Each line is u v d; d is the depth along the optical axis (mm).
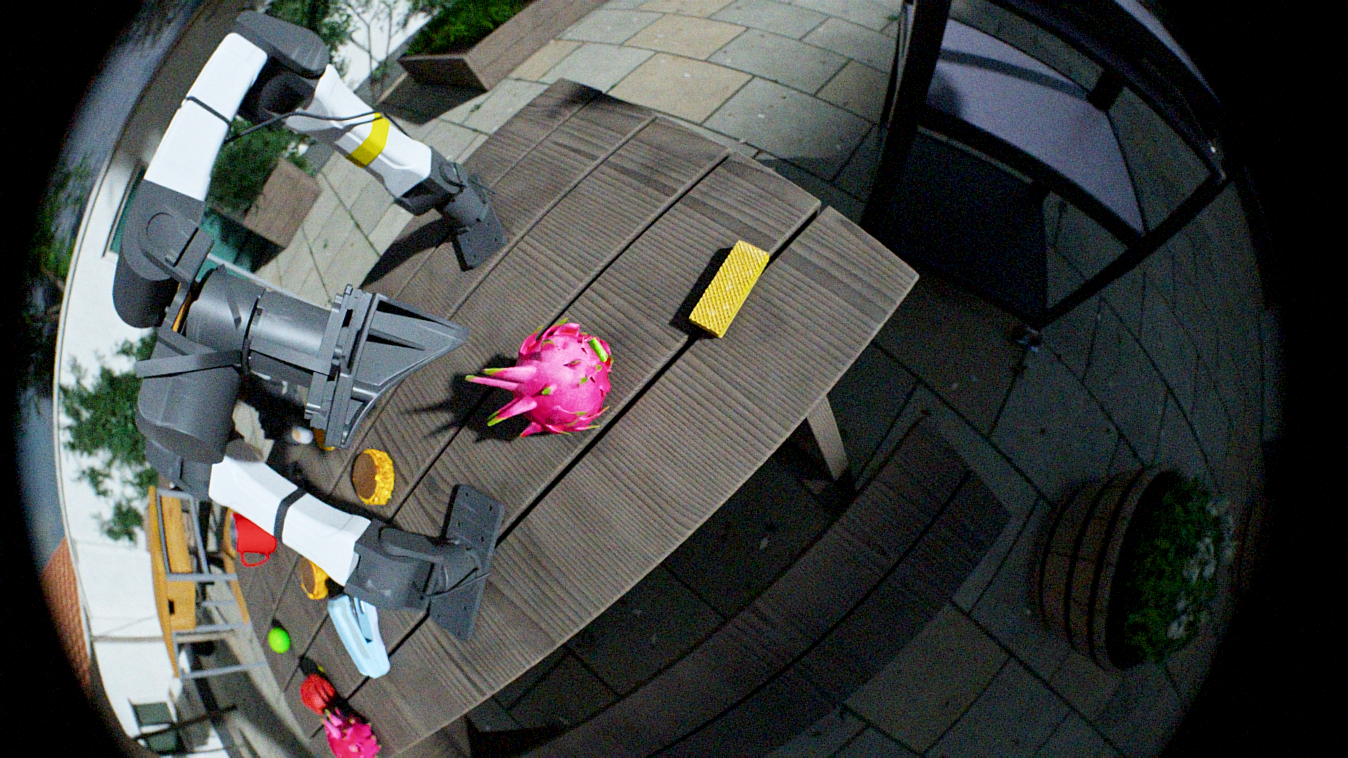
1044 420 831
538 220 511
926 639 817
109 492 1226
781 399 374
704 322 397
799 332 382
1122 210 310
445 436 470
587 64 1687
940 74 468
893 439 980
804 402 367
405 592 318
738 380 389
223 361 132
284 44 137
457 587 357
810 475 653
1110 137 319
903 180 922
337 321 192
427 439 477
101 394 1038
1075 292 548
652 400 407
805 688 530
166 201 80
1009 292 776
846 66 1278
